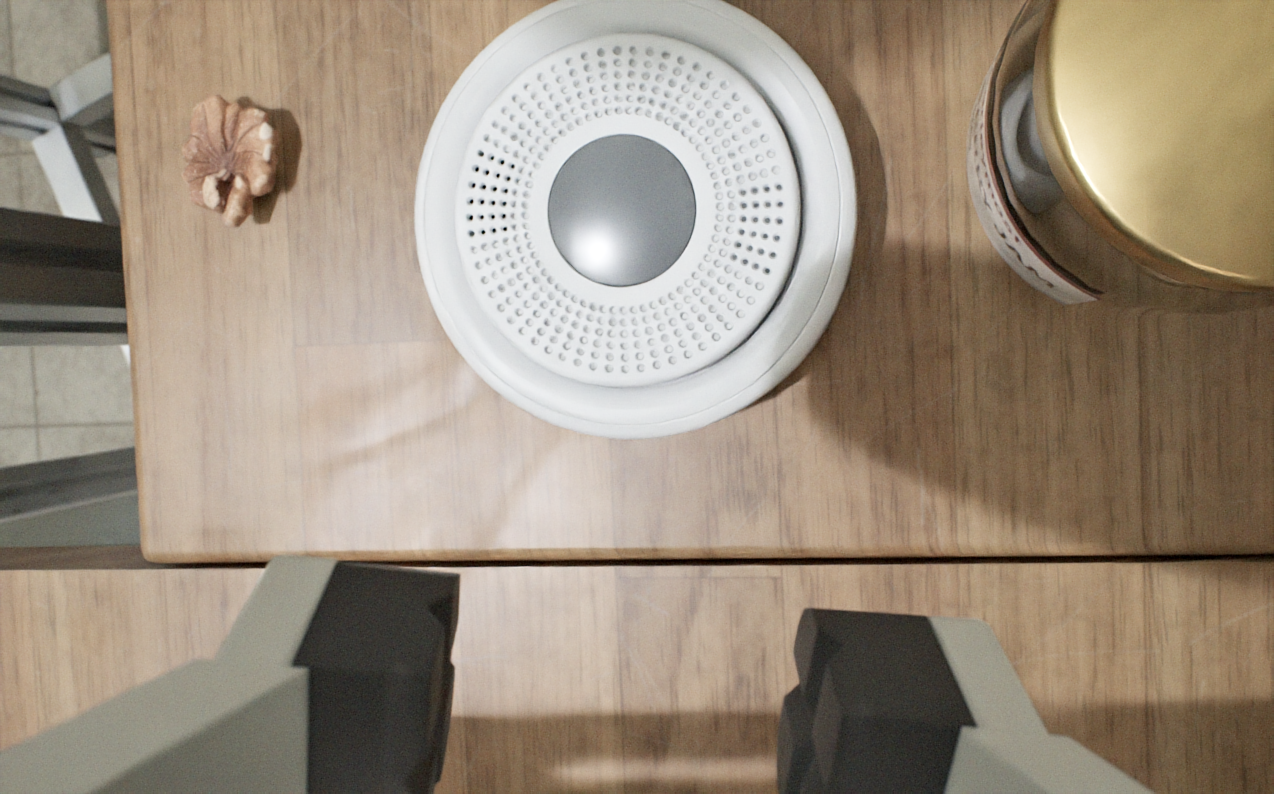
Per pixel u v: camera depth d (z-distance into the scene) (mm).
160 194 302
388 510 296
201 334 302
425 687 80
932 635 92
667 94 253
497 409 289
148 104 302
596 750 289
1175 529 262
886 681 85
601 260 256
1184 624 262
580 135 255
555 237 258
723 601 281
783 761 99
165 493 307
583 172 255
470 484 291
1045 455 266
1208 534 260
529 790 293
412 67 288
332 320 296
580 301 258
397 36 288
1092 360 263
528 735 292
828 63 270
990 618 270
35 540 371
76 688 315
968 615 271
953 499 270
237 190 286
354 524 298
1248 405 257
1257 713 261
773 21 272
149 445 307
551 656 290
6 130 1123
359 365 295
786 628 279
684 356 254
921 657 89
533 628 290
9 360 1340
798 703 99
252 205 298
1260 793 261
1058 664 268
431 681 80
